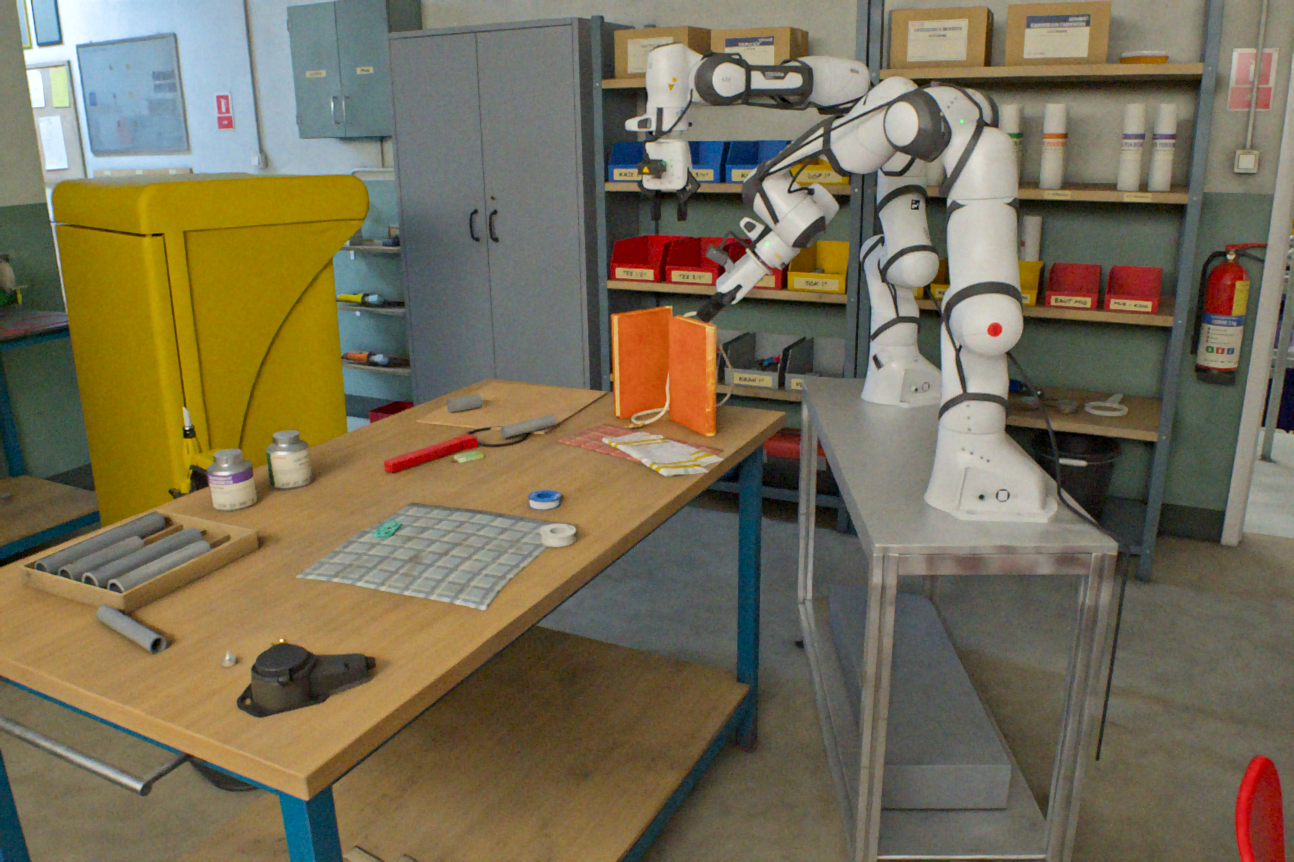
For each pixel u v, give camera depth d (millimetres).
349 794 1924
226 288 2792
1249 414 3261
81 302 3069
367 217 4761
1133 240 3296
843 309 3822
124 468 3092
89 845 2036
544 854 1757
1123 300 2979
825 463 3580
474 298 4047
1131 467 3494
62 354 3948
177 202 2632
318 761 976
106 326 2941
